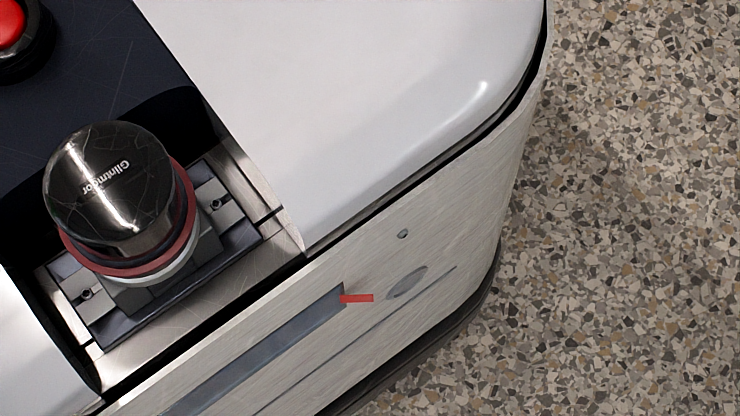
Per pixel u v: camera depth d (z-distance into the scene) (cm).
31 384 56.9
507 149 71.1
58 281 63.3
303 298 67.8
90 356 63.1
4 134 59.4
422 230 72.7
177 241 56.5
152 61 60.6
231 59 60.6
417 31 61.3
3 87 60.2
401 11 61.7
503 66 62.5
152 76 60.3
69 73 60.4
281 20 61.2
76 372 57.6
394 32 61.4
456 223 76.9
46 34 59.9
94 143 53.6
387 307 84.1
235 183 65.7
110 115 59.7
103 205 52.7
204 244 60.9
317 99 60.3
